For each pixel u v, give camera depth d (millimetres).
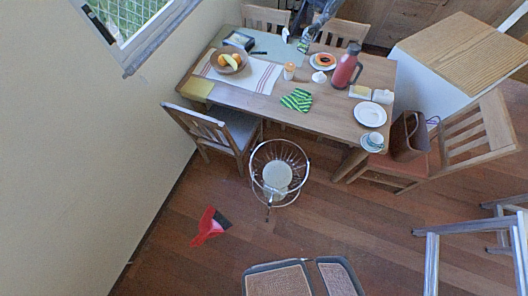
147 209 1497
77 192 949
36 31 649
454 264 1477
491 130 1034
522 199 1378
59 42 712
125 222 1320
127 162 1175
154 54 1110
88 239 1091
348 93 1265
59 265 982
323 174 1821
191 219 1667
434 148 1916
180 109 1059
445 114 1390
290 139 1998
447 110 1367
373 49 2585
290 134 2025
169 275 1487
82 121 868
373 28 2303
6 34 592
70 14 715
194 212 1692
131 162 1203
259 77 1347
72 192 927
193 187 1793
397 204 1684
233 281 1460
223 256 1536
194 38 1378
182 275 1485
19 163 715
